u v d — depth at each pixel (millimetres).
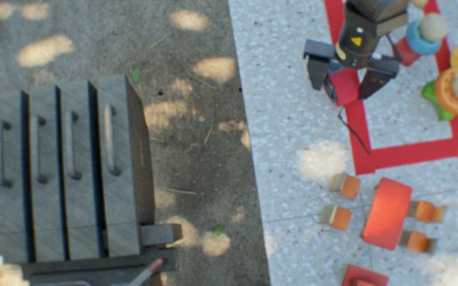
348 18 583
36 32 1660
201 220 1539
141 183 952
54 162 867
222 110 1603
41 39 1654
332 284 726
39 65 1635
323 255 735
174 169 1569
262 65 791
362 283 637
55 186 858
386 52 796
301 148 766
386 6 518
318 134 770
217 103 1608
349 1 586
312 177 757
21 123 887
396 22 549
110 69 1630
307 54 685
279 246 738
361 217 745
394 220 691
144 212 944
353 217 745
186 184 1560
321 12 809
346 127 751
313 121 774
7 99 894
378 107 778
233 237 1529
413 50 759
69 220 845
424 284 724
